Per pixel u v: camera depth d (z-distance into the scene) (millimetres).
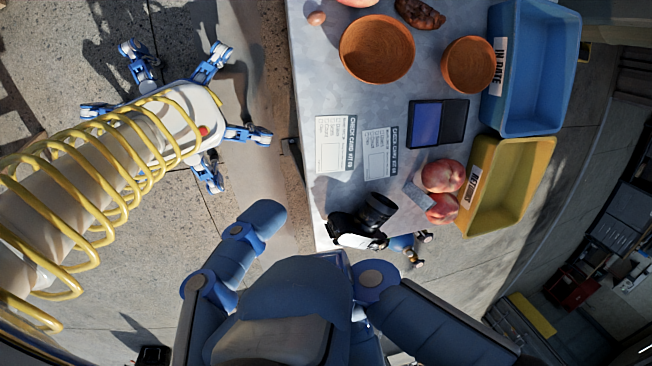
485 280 2783
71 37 678
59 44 673
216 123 804
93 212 346
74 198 321
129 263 1390
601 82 1417
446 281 2441
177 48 845
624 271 2729
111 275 1416
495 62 363
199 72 729
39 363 71
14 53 608
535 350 2699
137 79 675
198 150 782
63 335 1770
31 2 522
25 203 247
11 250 202
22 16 538
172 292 1626
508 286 3288
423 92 426
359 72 362
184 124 778
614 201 2623
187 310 73
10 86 674
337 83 388
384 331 58
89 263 328
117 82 847
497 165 574
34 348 75
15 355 62
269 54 949
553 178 1924
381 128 449
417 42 371
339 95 400
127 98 897
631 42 607
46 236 265
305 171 472
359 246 494
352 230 483
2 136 768
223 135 844
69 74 758
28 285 209
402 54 350
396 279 67
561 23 343
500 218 630
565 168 1900
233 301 90
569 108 1485
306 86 380
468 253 2207
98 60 771
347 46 341
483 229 596
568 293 3812
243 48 911
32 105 761
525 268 3041
